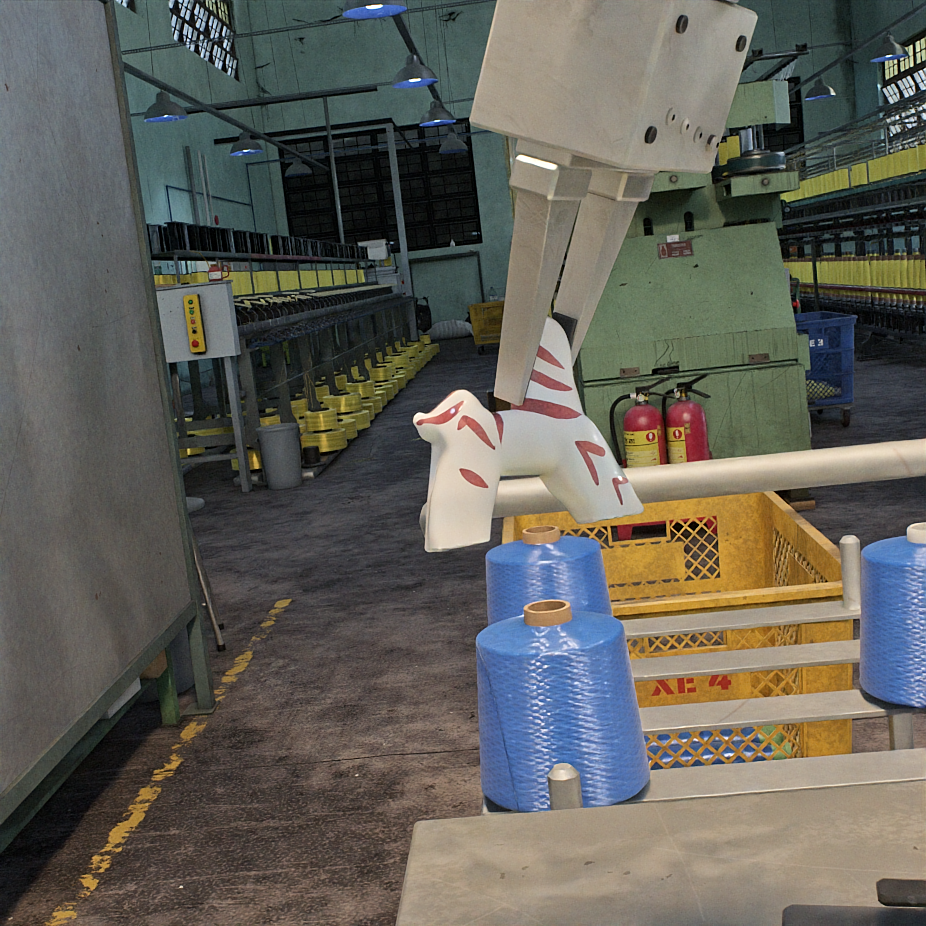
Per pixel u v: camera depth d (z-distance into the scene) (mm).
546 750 1048
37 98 2724
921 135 11094
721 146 6670
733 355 5278
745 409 5218
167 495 3363
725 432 5237
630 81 418
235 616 4539
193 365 9656
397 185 17609
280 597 4748
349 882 2418
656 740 1831
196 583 3491
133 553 3038
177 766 3127
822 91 18011
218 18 20215
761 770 1121
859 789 740
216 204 18631
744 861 670
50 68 2822
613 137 424
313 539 5781
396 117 22710
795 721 1236
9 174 2528
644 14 412
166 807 2879
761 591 1764
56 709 2481
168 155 16276
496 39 441
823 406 7259
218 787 2963
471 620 4142
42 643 2447
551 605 1116
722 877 655
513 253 461
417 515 6082
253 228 21087
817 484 780
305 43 22618
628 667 1083
